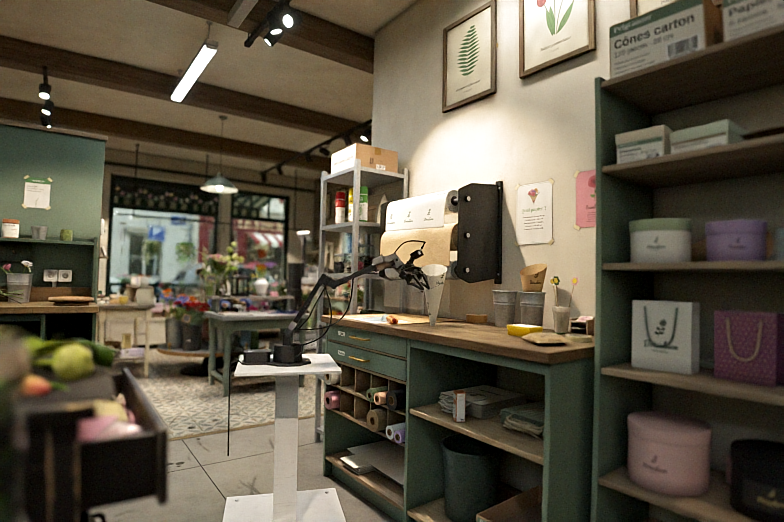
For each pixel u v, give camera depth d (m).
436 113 2.830
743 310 1.324
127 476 0.857
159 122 5.571
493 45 2.439
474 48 2.570
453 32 2.716
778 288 1.388
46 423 0.738
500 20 2.435
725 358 1.285
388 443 2.628
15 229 2.851
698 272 1.581
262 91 4.603
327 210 8.339
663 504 1.280
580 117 2.033
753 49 1.197
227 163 7.623
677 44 1.336
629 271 1.589
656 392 1.676
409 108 3.054
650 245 1.404
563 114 2.104
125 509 2.051
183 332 4.754
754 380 1.218
